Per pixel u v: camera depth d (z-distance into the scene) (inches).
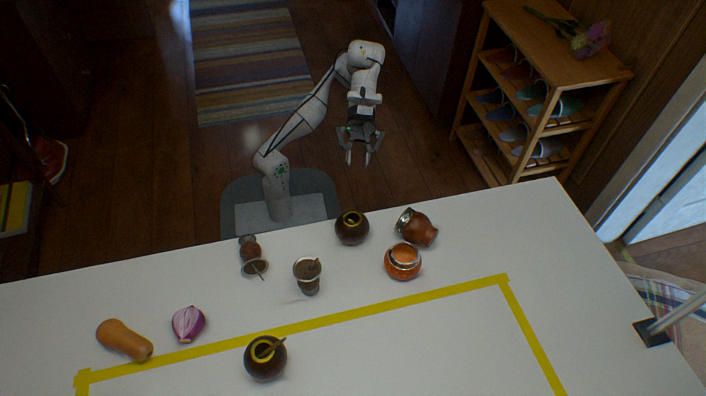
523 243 46.50
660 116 57.98
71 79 87.98
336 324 40.48
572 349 39.62
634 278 70.41
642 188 66.46
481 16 77.28
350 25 122.94
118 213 81.46
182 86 104.60
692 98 53.48
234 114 98.66
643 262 77.92
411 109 101.65
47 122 88.49
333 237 46.33
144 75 106.79
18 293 41.54
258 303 41.55
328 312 41.18
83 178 86.40
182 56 111.95
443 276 43.83
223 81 105.79
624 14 61.16
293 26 121.79
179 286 42.41
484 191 50.76
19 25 73.42
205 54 112.34
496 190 50.90
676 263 77.97
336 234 44.66
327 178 72.52
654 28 57.16
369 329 40.27
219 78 106.46
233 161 90.21
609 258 45.63
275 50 114.22
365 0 131.63
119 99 101.12
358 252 45.28
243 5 127.58
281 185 60.00
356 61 47.65
